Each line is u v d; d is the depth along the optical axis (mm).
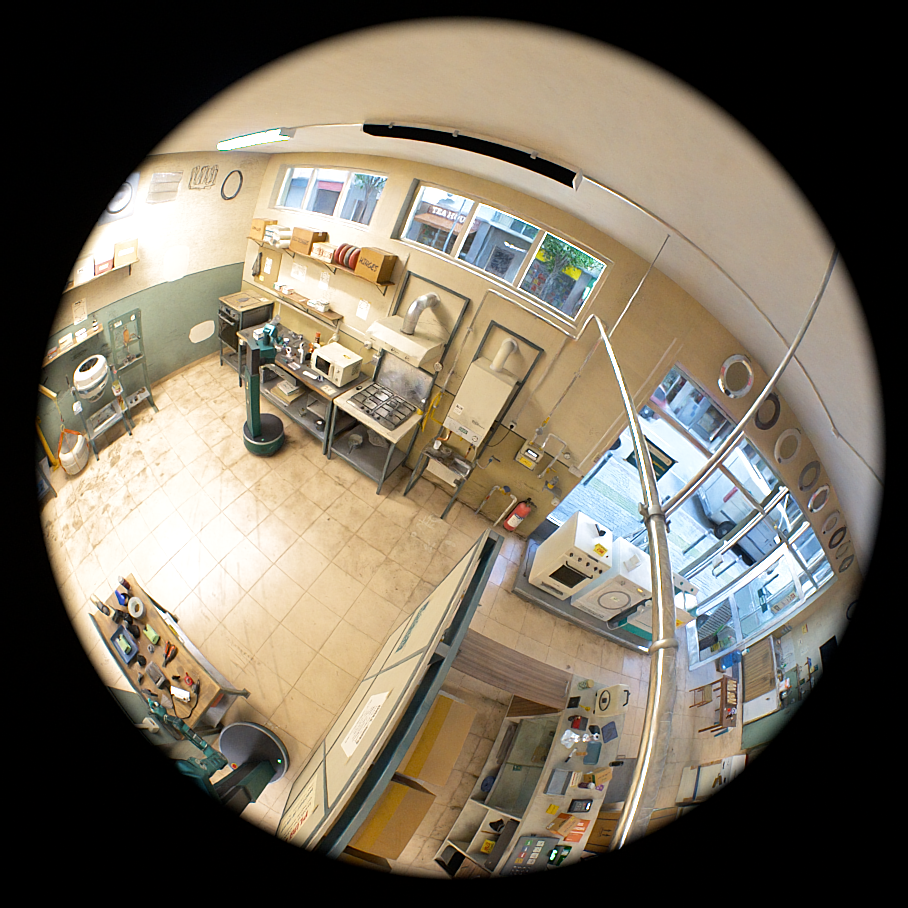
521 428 3061
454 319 2749
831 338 366
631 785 98
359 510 3169
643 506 369
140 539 1656
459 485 3454
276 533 2554
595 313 2250
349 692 1821
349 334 3257
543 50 184
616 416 2612
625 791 1302
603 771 1014
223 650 1550
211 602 1771
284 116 770
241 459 2901
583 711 1484
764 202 243
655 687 171
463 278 2513
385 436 2891
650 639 3023
